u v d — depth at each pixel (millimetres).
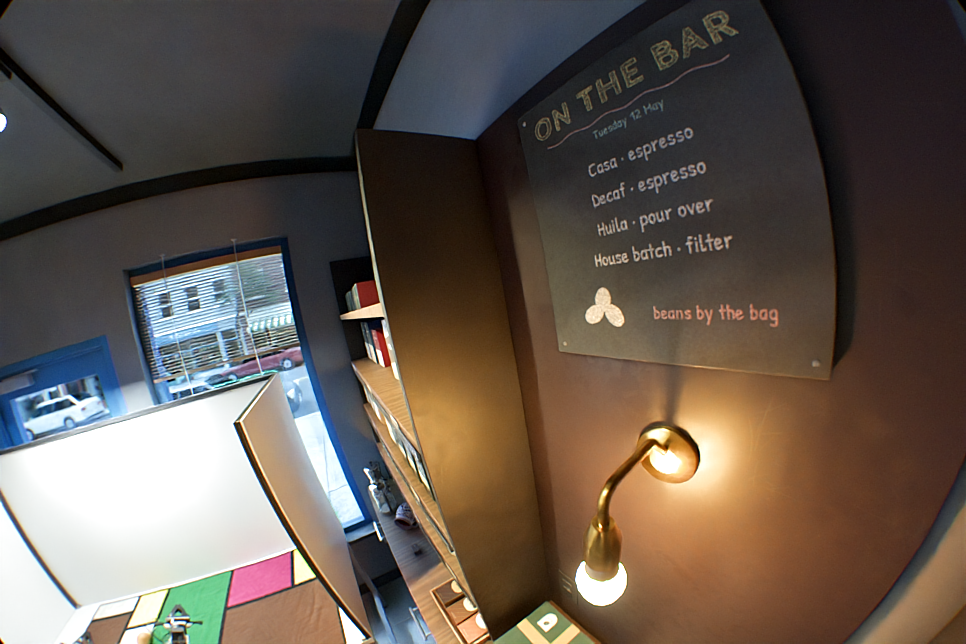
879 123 76
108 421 634
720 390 249
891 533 88
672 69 185
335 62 632
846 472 136
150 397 867
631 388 351
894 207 87
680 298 257
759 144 153
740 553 229
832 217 131
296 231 1279
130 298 824
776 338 183
